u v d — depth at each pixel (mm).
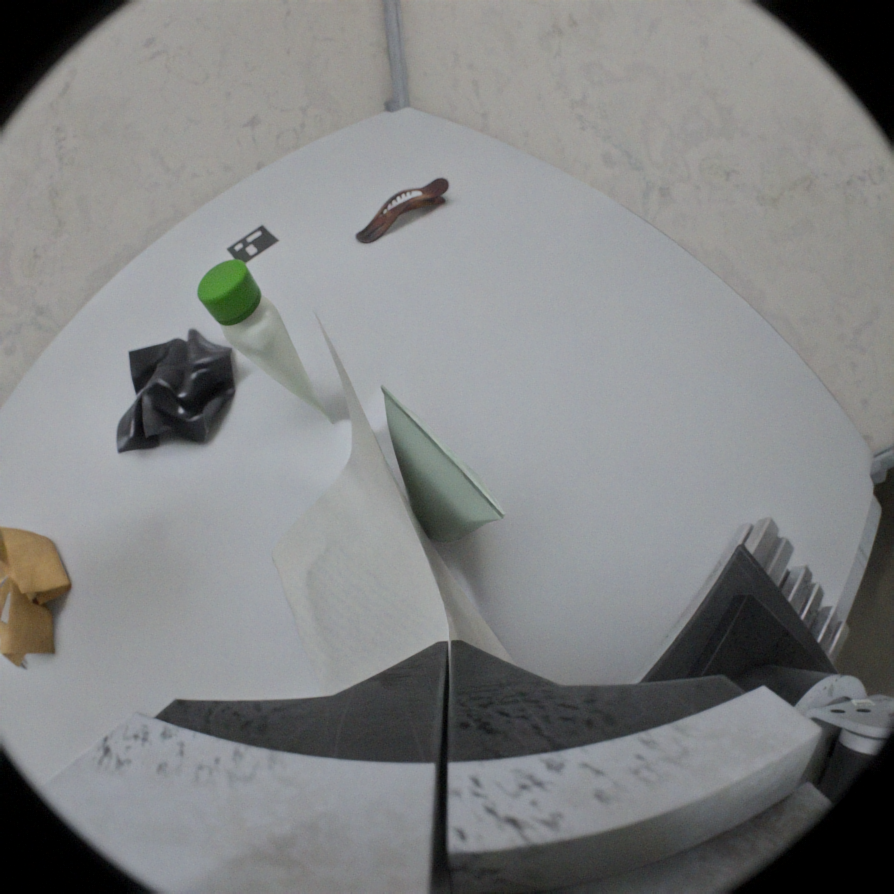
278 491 272
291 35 288
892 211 122
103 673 213
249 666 226
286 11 251
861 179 132
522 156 421
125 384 314
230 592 245
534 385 297
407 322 321
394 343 313
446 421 288
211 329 330
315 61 345
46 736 173
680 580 239
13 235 215
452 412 290
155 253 388
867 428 259
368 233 358
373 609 236
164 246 391
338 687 207
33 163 180
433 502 155
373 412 292
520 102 363
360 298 332
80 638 222
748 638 166
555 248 351
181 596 243
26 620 189
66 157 212
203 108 304
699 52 168
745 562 197
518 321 318
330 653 213
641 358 304
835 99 102
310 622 220
